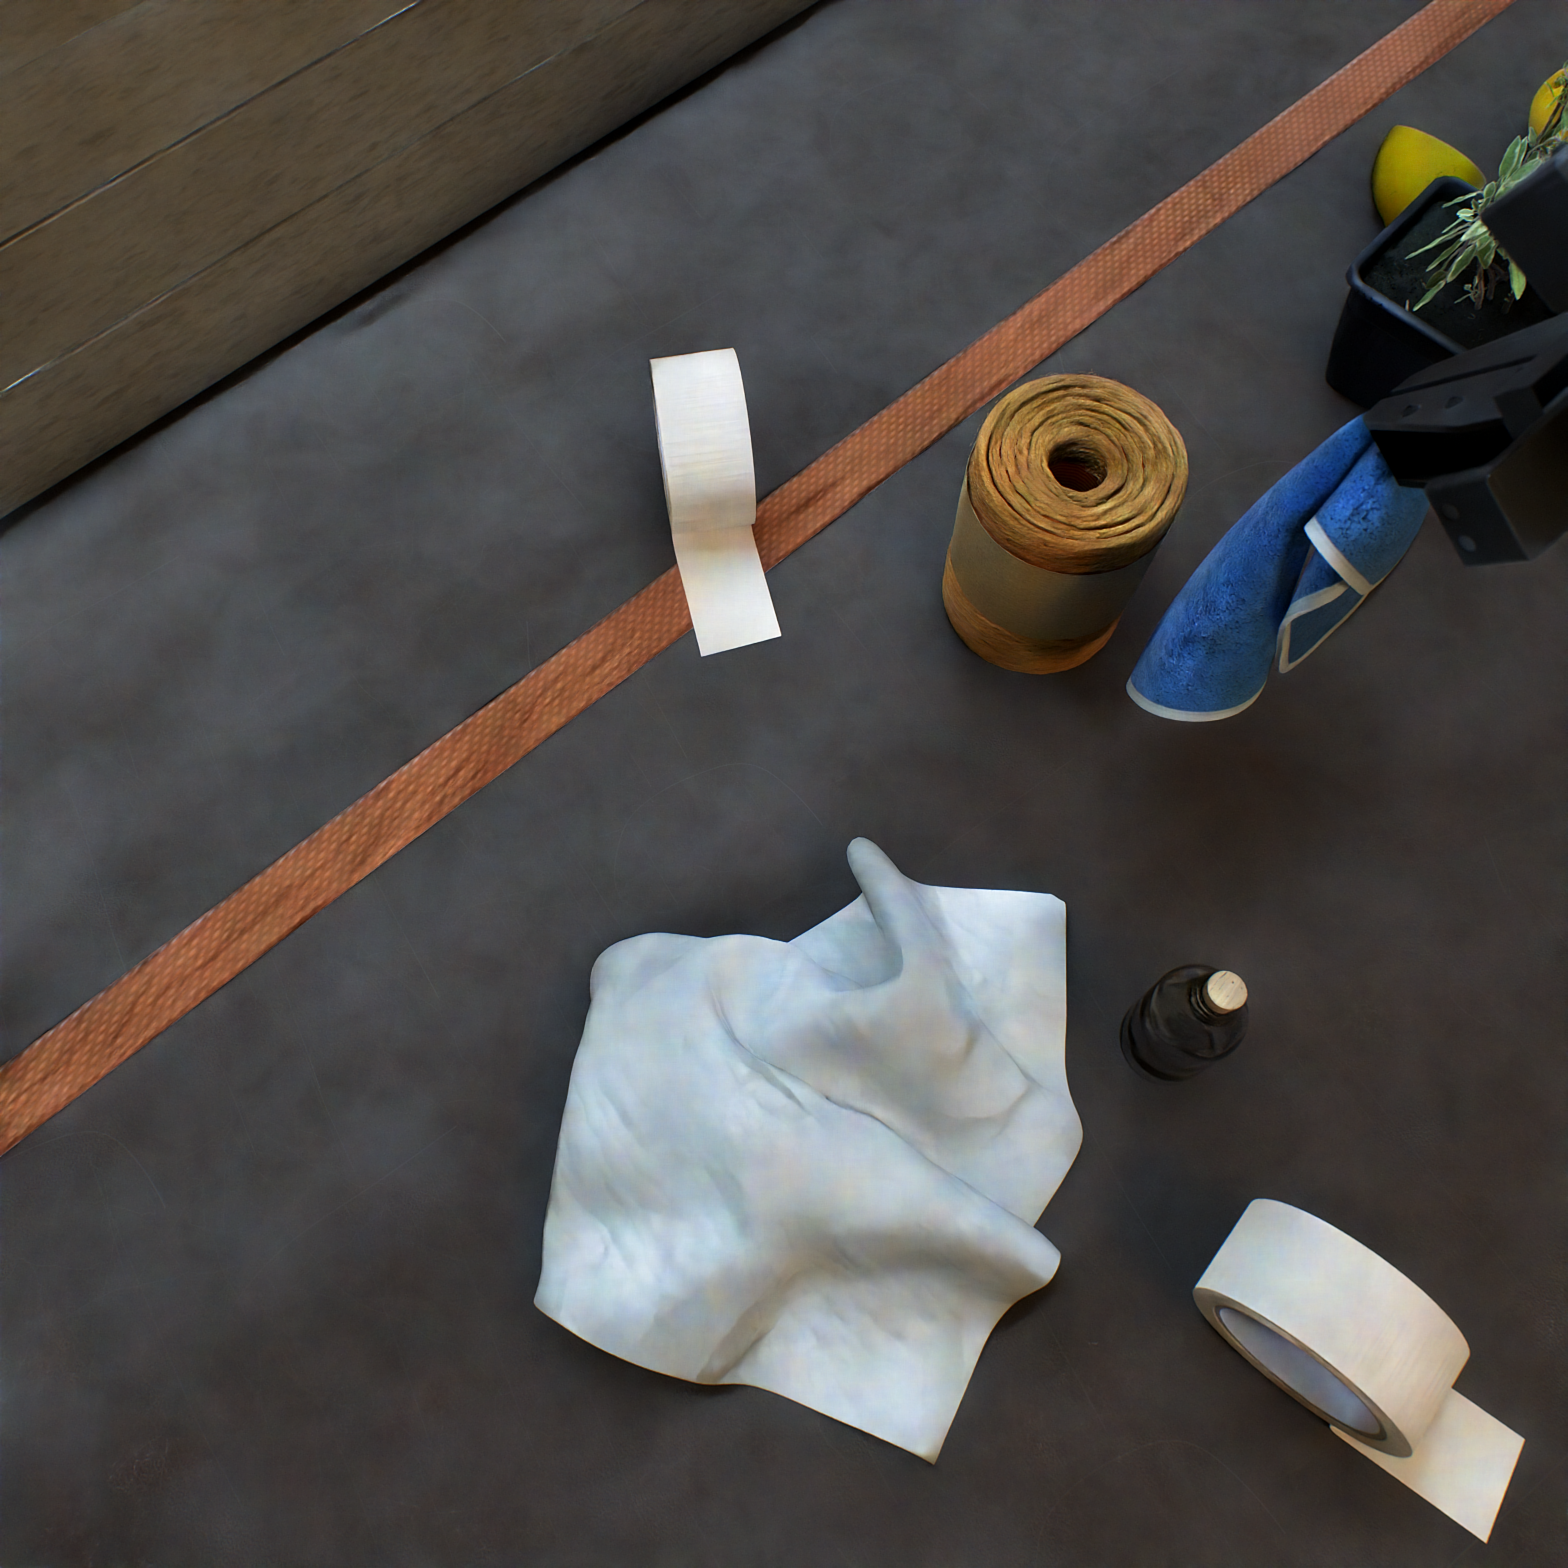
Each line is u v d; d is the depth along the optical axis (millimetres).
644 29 840
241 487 788
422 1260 616
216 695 734
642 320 829
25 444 751
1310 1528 565
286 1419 592
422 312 836
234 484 789
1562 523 366
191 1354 603
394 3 710
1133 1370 591
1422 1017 648
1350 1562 560
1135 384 800
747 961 627
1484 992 652
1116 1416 584
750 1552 567
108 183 676
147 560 769
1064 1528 568
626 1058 605
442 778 710
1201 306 822
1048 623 671
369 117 750
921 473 779
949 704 720
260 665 741
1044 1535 567
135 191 687
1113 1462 577
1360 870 678
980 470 630
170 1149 639
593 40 819
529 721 721
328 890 687
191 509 782
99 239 693
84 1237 624
